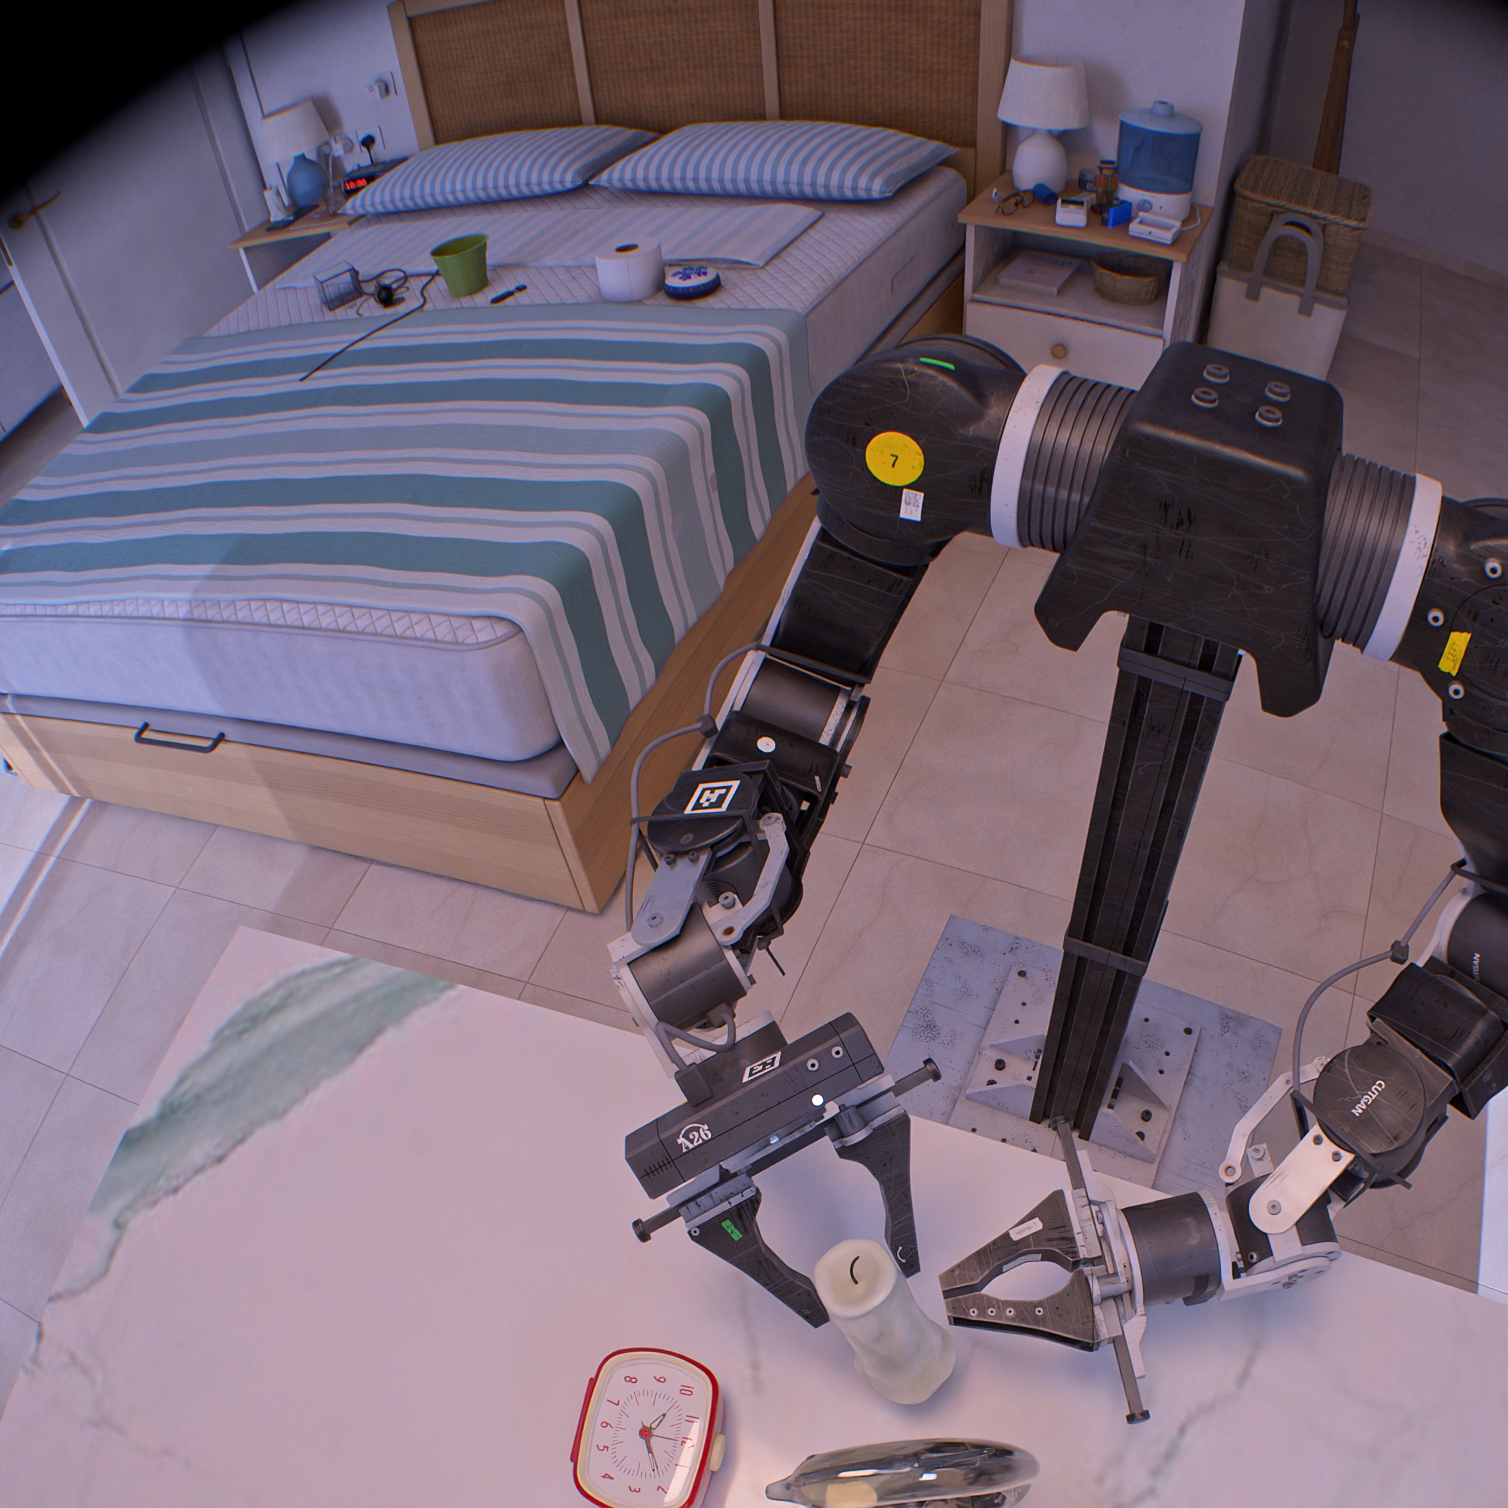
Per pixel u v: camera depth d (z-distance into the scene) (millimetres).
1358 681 2011
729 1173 634
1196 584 502
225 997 878
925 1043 1185
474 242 1607
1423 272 2854
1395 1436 753
